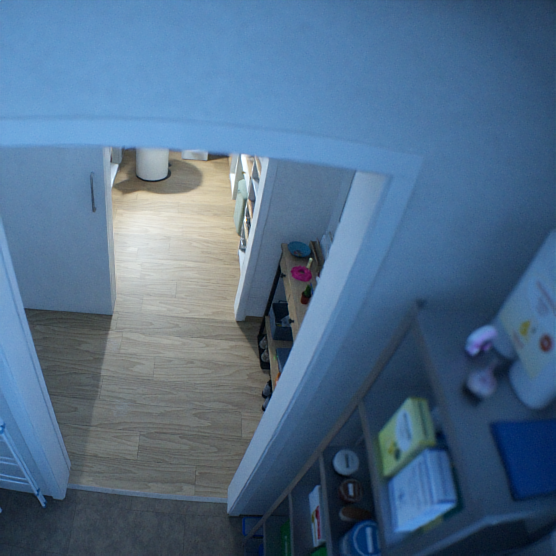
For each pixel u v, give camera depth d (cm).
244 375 284.9
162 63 65.1
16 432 172.1
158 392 276.7
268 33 58.9
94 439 254.2
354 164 72.4
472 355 68.4
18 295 139.3
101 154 226.2
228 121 71.6
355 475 115.6
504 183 68.8
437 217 78.4
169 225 397.8
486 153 65.4
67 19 60.6
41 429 177.0
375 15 52.9
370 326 105.0
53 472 201.0
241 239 326.2
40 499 215.1
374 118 66.2
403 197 75.4
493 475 52.8
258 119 70.5
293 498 143.8
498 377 65.4
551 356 53.9
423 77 58.4
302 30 57.5
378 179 77.7
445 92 59.2
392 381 121.3
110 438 254.7
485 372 61.2
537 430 56.7
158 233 389.3
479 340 65.9
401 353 111.4
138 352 298.6
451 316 76.1
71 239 272.5
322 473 118.1
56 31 62.2
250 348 300.3
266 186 233.8
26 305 323.5
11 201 254.6
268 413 160.7
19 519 219.5
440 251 84.5
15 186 246.3
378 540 93.6
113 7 58.6
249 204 321.6
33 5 58.9
